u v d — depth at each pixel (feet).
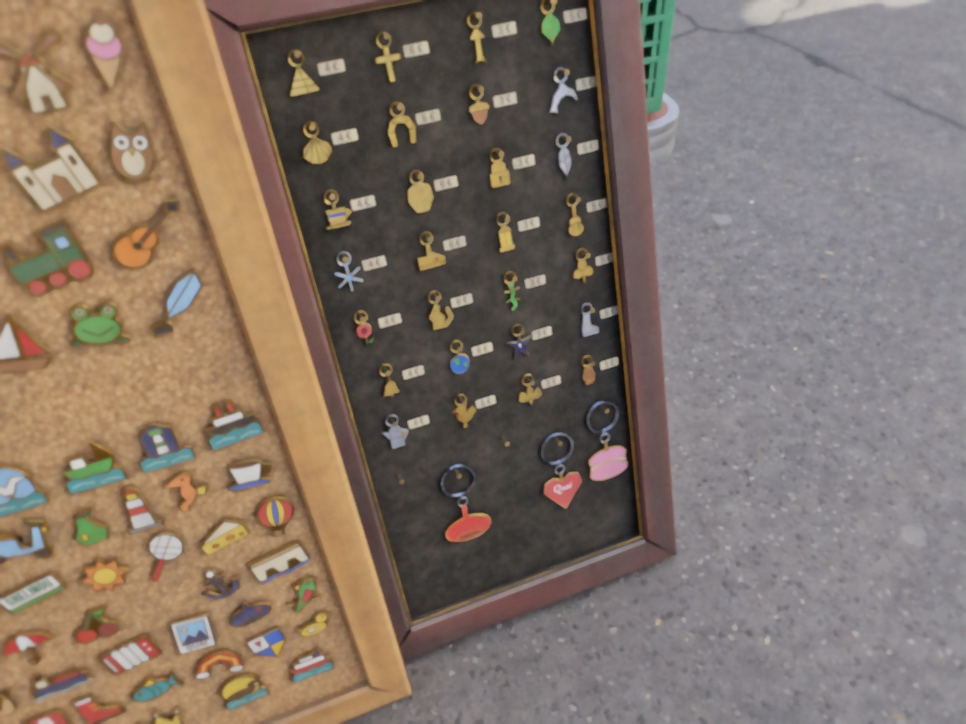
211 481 1.272
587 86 1.417
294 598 1.472
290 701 1.618
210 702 1.535
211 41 0.931
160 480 1.237
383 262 1.417
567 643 1.803
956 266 2.738
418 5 1.269
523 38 1.346
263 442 1.269
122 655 1.379
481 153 1.400
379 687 1.665
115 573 1.284
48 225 0.981
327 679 1.624
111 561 1.271
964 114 3.524
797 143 3.405
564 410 1.682
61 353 1.077
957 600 1.835
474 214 1.440
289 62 1.235
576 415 1.698
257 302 1.118
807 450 2.178
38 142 0.937
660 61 1.584
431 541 1.698
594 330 1.621
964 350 2.435
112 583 1.292
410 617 1.742
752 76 3.905
